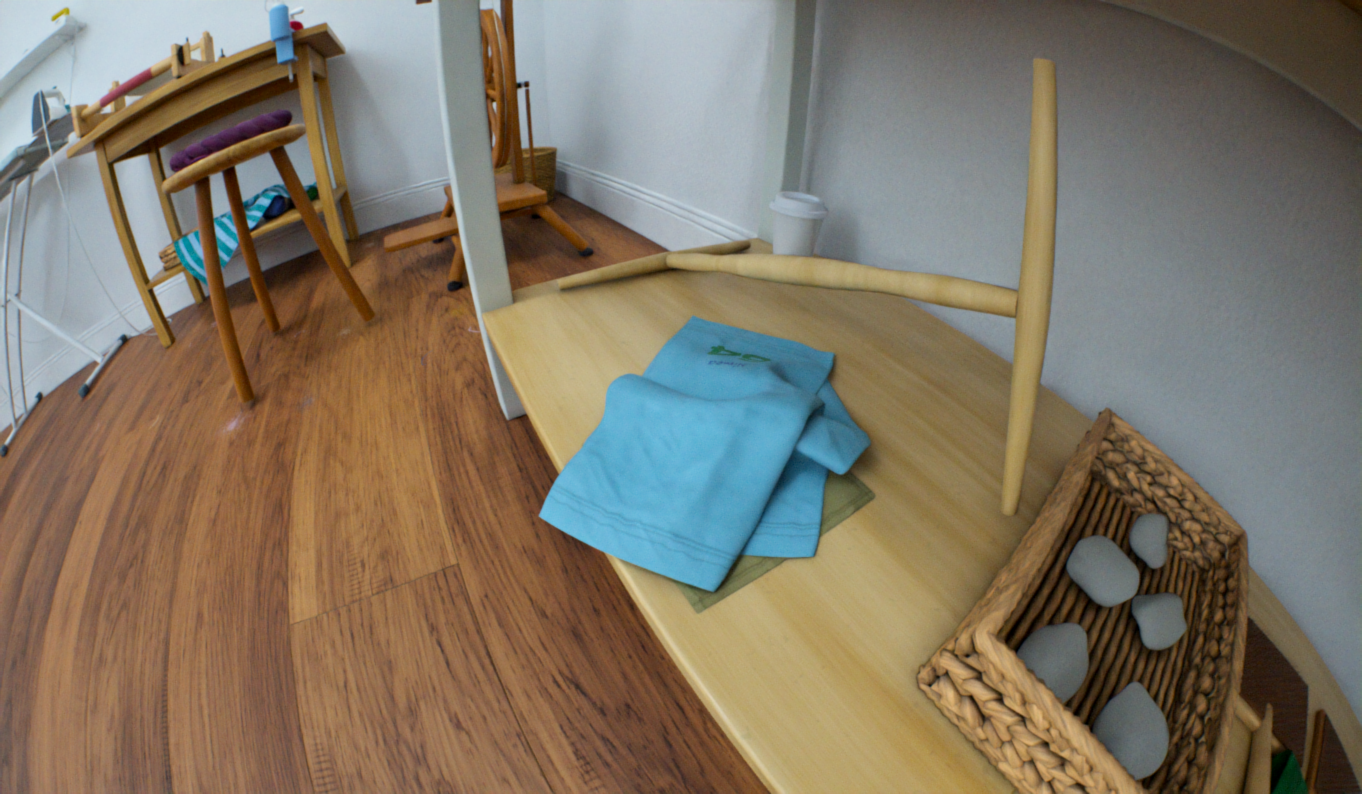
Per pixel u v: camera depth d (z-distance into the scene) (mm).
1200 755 64
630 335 450
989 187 421
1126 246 295
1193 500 192
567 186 1575
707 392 370
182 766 157
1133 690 121
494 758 274
